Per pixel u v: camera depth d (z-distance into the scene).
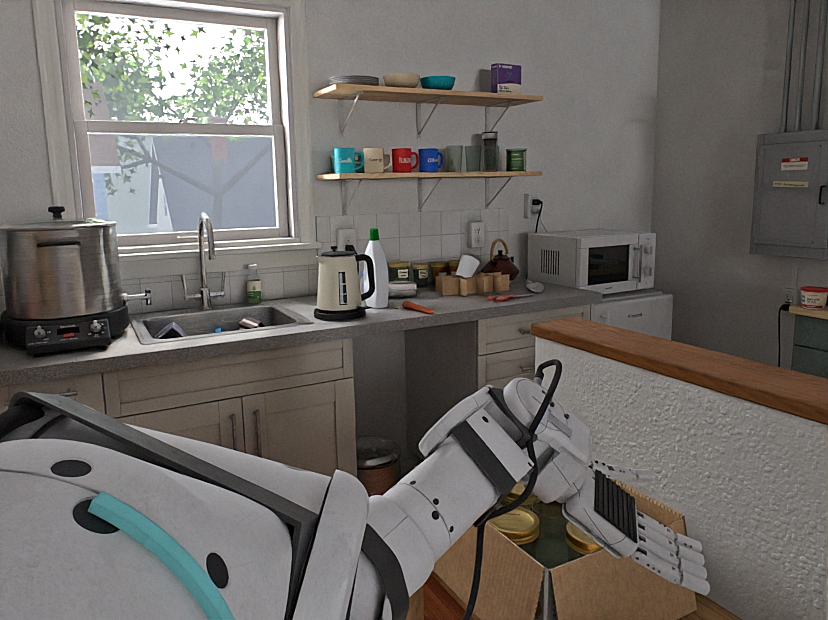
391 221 2.717
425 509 0.561
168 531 0.132
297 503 0.220
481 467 0.601
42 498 0.123
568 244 2.729
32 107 2.066
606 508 0.684
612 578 0.755
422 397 2.732
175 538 0.132
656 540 0.708
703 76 3.101
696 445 0.842
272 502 0.206
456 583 0.852
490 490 0.599
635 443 0.938
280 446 2.011
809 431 0.707
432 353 2.617
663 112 3.327
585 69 3.108
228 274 2.424
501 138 2.932
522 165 2.756
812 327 2.376
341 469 2.115
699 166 3.166
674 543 0.718
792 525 0.734
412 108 2.700
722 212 3.077
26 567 0.105
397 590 0.512
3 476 0.128
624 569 0.765
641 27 3.242
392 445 2.386
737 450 0.789
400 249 2.755
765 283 2.916
